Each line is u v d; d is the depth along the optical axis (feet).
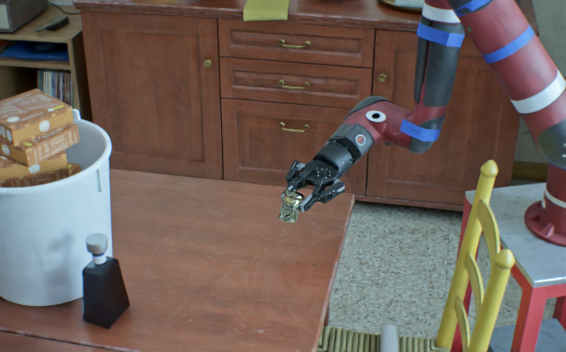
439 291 9.426
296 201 5.634
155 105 10.642
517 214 6.386
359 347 6.380
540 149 5.258
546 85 4.932
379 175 10.472
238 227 6.064
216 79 10.276
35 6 11.208
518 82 4.945
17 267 5.049
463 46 9.419
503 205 6.504
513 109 9.666
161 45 10.202
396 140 5.927
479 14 4.814
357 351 6.361
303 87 9.960
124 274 5.546
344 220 6.150
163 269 5.600
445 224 10.670
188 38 10.101
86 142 5.554
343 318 9.007
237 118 10.493
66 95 11.121
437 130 5.805
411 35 9.484
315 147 10.467
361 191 10.641
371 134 5.959
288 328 5.066
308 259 5.711
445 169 10.244
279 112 10.324
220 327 5.071
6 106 5.040
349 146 5.861
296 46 9.688
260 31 9.847
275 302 5.292
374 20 9.424
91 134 5.483
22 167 4.927
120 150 11.122
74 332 5.012
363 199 10.689
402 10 9.642
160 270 5.590
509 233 6.151
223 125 10.578
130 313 5.182
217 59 10.138
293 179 5.898
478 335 4.919
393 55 9.649
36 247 4.965
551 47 10.708
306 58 9.894
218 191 6.517
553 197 6.028
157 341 4.951
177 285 5.444
